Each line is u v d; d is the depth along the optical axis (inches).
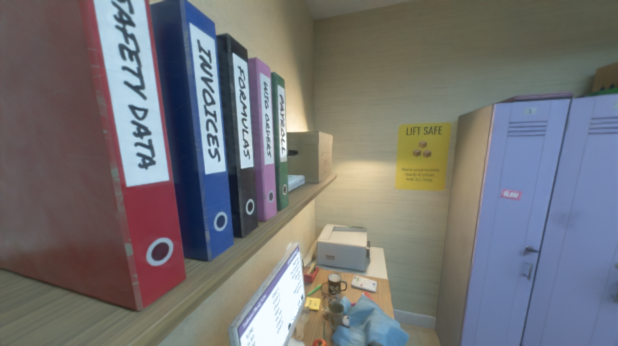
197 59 8.82
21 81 6.65
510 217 44.08
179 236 8.27
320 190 29.26
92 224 6.86
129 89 6.38
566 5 48.34
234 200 12.35
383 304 43.52
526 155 41.44
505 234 44.89
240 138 11.98
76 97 5.98
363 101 64.52
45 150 6.93
